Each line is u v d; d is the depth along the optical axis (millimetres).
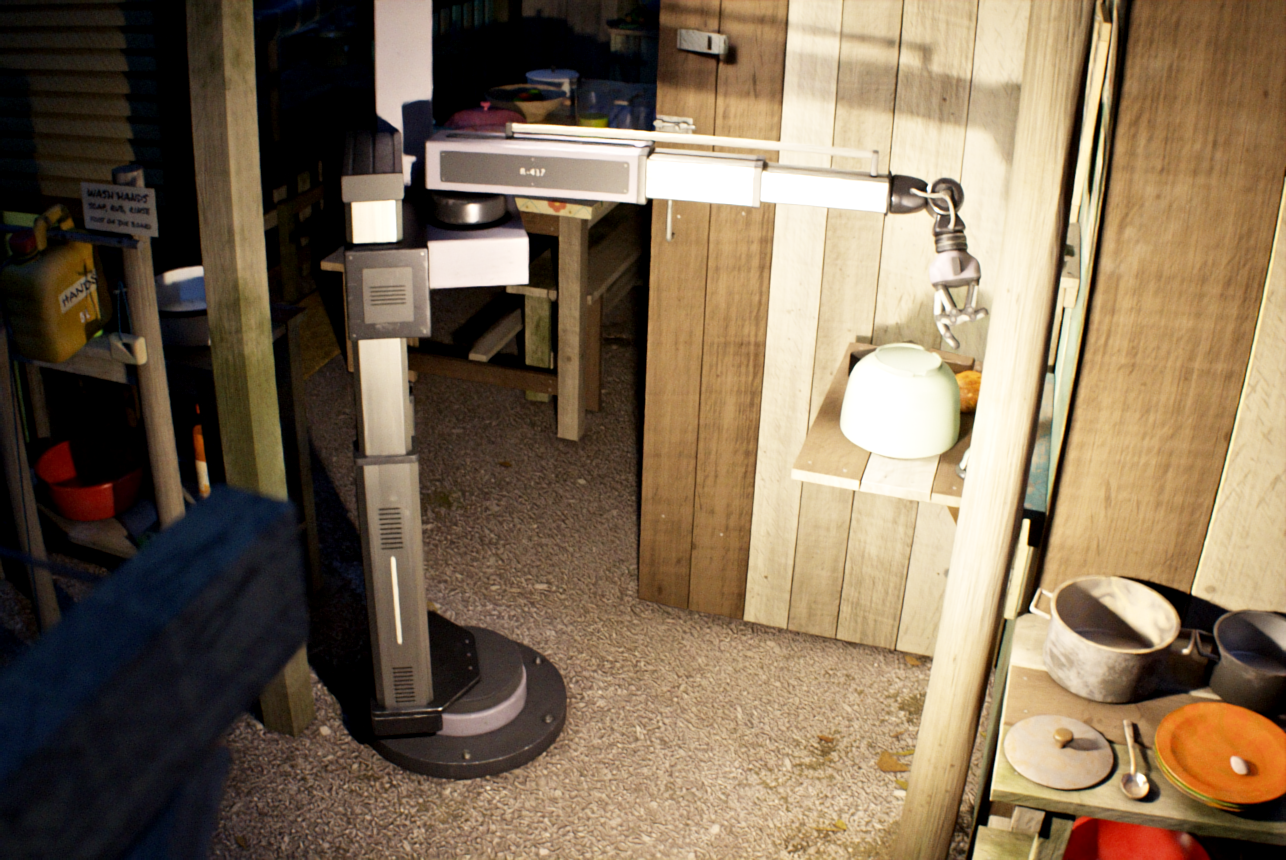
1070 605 2130
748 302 2905
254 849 2483
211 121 2208
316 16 4524
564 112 4795
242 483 2535
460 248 2324
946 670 2220
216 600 482
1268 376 1932
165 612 456
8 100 2493
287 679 2739
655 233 2902
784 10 2605
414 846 2533
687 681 3071
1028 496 2201
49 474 3222
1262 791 1733
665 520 3208
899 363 2331
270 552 518
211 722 490
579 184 2327
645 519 3224
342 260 4246
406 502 2485
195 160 2252
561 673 3080
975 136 2596
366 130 2468
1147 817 1755
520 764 2769
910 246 2738
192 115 2215
